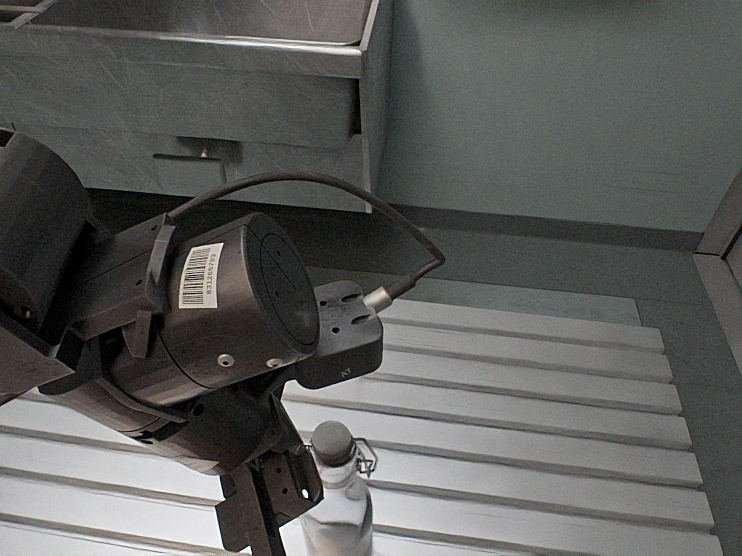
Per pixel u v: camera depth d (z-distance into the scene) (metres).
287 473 0.287
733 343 1.724
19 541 0.472
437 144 1.834
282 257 0.231
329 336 0.273
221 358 0.205
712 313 1.815
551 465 0.536
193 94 1.216
